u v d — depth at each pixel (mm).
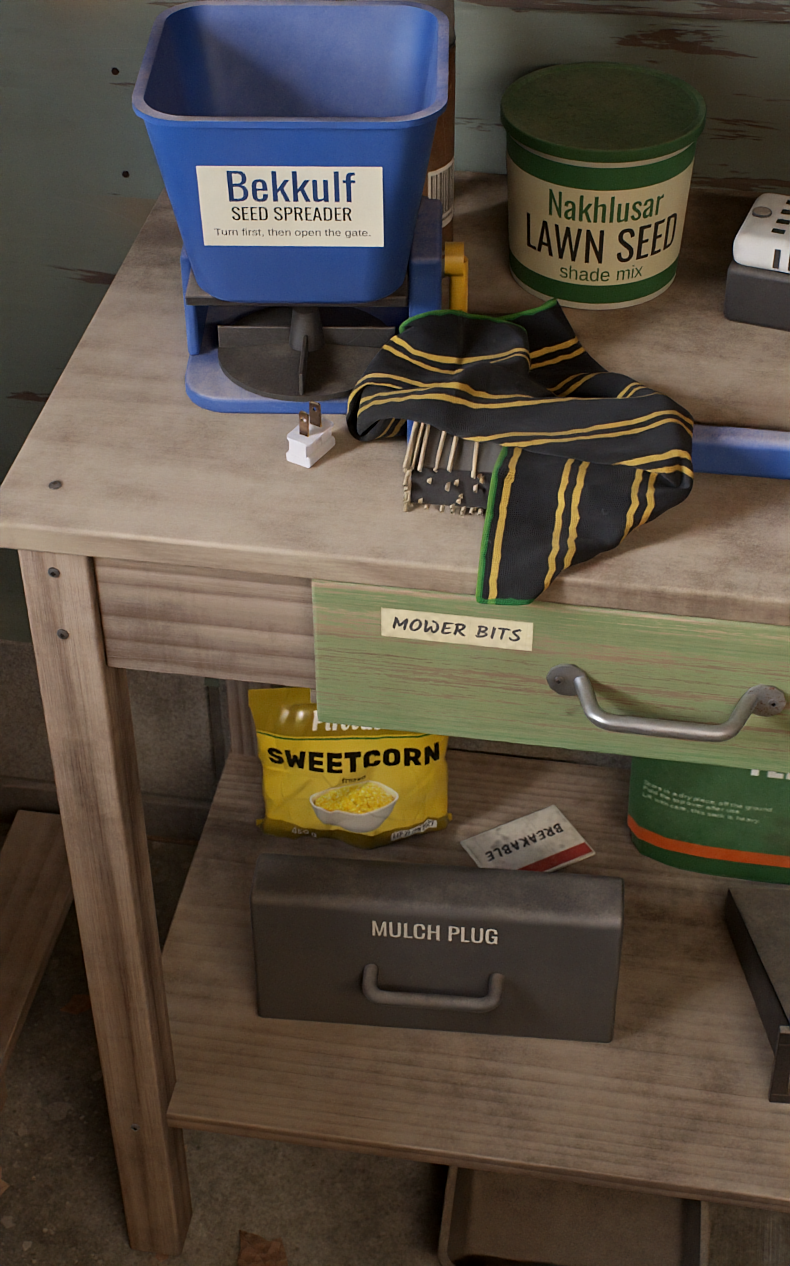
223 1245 1722
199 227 1175
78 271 1673
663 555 1162
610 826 1839
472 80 1508
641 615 1160
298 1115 1595
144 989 1486
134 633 1265
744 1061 1632
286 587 1219
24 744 2047
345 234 1173
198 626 1251
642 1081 1617
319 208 1160
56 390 1303
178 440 1258
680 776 1711
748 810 1714
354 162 1134
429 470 1178
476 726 1238
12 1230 1735
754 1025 1660
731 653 1166
